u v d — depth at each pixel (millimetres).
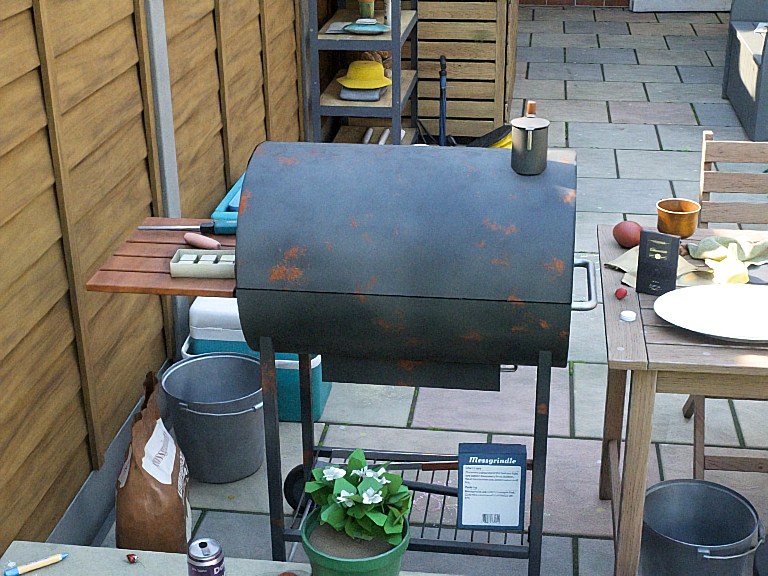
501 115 5657
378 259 2160
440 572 2700
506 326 2175
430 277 2155
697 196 5068
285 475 3085
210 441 2975
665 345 2155
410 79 5408
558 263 2117
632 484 2237
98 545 2830
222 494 3007
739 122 6127
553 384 3526
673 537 2652
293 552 2647
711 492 2602
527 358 2249
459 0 5600
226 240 2485
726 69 6483
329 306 2203
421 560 2743
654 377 2139
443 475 3074
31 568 2198
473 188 2173
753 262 2495
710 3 8889
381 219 2165
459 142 5849
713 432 3258
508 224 2135
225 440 2978
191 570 2068
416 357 2307
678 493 2619
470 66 5580
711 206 2998
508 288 2140
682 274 2429
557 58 7536
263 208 2199
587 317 3957
